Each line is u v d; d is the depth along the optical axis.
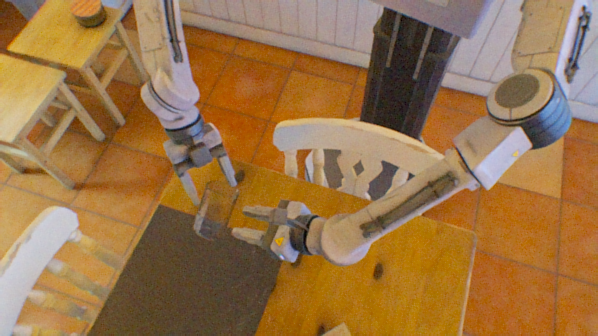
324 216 1.071
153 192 1.945
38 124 2.126
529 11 0.688
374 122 1.618
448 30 0.885
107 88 2.225
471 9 0.821
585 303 1.697
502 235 1.830
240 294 0.983
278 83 2.226
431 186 0.631
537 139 0.609
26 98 1.640
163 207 1.086
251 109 2.152
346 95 2.185
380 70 1.380
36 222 0.970
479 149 0.614
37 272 0.991
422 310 0.963
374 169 1.174
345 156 1.167
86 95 2.206
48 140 1.757
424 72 1.285
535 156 2.006
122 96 2.200
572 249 1.798
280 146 1.143
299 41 2.251
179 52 0.745
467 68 2.066
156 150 2.048
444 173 0.630
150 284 0.997
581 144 2.033
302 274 1.004
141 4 0.731
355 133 1.083
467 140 0.635
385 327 0.948
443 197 0.631
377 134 1.064
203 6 2.274
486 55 1.966
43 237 0.987
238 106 2.162
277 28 2.239
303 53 2.319
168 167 2.004
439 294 0.979
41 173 1.998
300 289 0.988
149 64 0.738
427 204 0.640
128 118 2.136
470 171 0.617
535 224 1.851
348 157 1.167
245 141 2.065
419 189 0.645
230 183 0.864
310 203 1.088
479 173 0.608
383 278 0.998
